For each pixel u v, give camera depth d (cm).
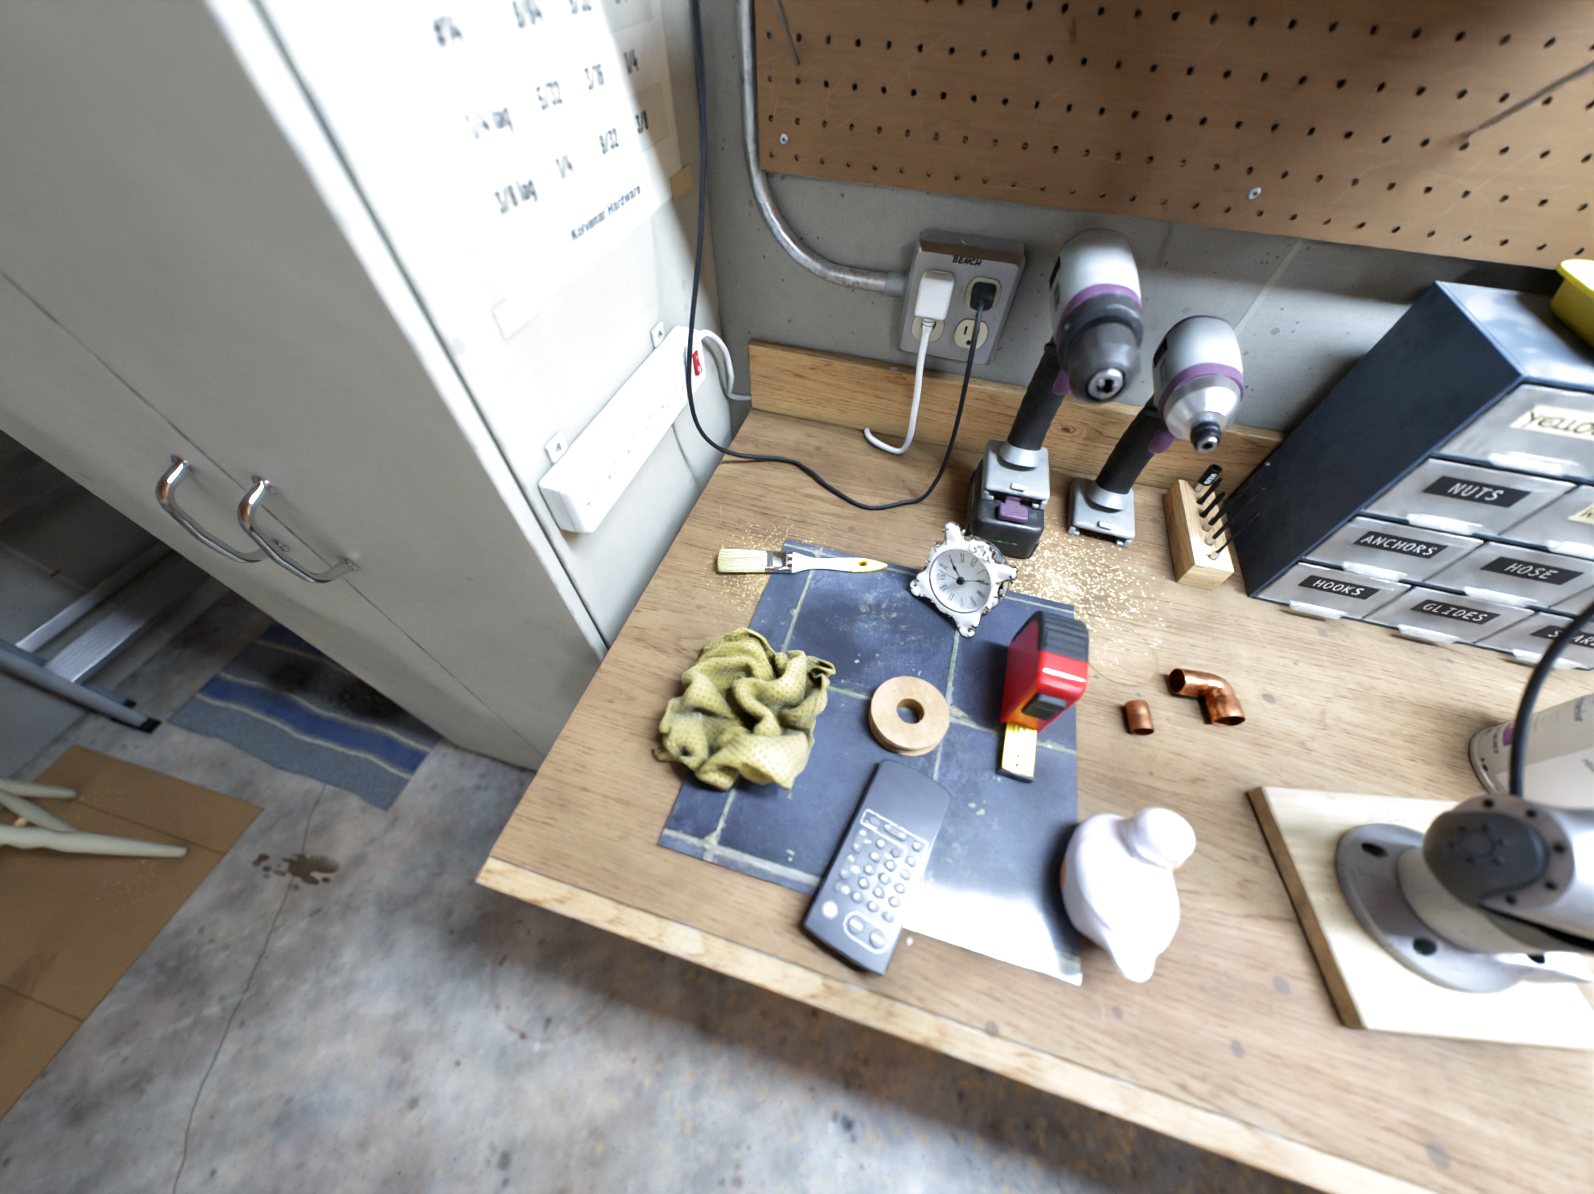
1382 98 36.9
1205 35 36.9
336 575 54.3
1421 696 48.9
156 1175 91.0
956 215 51.0
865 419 69.0
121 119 23.1
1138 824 34.4
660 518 63.0
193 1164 91.8
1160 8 36.5
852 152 47.5
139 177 25.2
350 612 69.4
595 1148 94.1
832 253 56.7
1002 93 41.9
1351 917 36.6
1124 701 47.9
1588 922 26.8
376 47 23.5
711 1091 98.8
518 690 76.1
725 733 42.7
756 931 36.9
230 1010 104.2
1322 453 50.1
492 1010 105.1
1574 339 37.6
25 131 25.0
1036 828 41.0
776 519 60.4
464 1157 93.1
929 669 49.1
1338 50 35.8
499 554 45.0
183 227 26.8
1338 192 41.0
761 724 40.8
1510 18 33.0
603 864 39.1
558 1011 105.2
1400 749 45.8
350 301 27.6
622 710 46.3
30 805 108.6
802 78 44.5
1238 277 48.7
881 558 57.3
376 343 29.4
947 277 50.0
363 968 108.6
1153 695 48.3
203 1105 96.2
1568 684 50.0
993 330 53.5
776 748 38.2
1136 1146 95.8
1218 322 46.3
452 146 27.8
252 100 20.8
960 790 42.6
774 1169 93.0
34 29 21.1
